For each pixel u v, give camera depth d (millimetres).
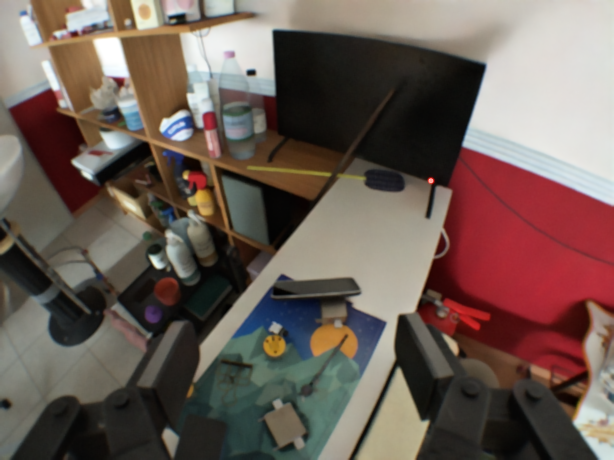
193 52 985
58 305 1127
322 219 700
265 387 430
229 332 499
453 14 529
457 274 1012
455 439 50
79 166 1320
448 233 926
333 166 855
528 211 716
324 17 685
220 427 375
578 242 670
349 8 638
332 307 501
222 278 1340
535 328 947
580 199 604
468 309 806
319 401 413
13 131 1263
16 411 923
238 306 537
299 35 644
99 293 1400
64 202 1747
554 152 584
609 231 595
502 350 1129
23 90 1242
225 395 418
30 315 1286
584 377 668
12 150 749
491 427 62
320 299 515
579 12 386
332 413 399
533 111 561
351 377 440
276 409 380
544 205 677
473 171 747
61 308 1145
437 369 77
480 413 59
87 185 1876
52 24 1005
